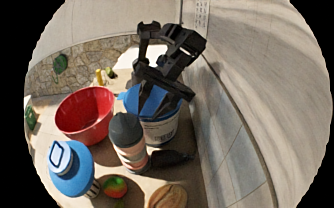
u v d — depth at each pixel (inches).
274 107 5.48
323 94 2.24
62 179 7.77
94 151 18.46
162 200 11.61
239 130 8.39
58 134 59.33
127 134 11.99
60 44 65.78
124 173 16.46
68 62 75.81
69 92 91.62
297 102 3.91
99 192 13.53
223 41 10.95
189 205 13.65
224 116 10.90
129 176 16.22
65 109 18.79
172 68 11.68
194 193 14.94
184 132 22.80
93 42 71.87
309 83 3.09
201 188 15.47
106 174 15.88
